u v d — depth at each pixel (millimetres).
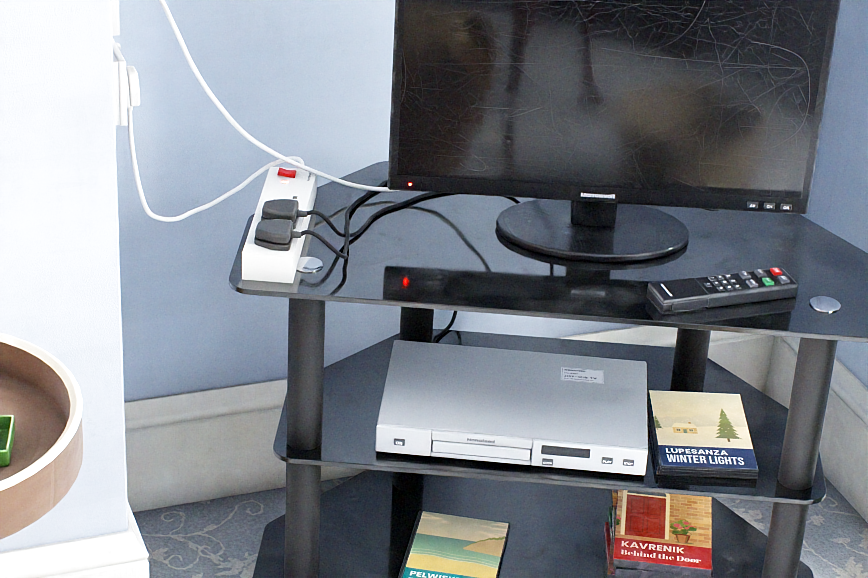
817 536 3102
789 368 3315
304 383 2602
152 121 2787
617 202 2599
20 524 2168
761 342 3349
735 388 2845
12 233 2438
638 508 2845
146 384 2993
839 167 3125
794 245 2656
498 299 2489
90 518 2682
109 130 2416
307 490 2687
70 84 2370
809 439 2591
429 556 2836
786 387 3333
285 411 2735
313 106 2863
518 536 2913
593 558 2875
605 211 2637
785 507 2647
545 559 2867
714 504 3008
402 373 2750
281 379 3070
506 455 2632
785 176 2571
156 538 3014
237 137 2845
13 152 2387
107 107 2401
